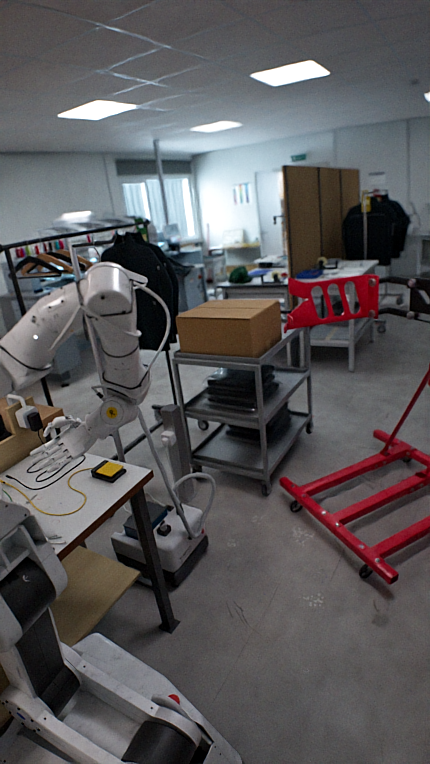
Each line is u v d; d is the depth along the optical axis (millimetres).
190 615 1850
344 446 2933
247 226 8890
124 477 1493
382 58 3279
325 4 2175
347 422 3227
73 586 1745
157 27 2294
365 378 3916
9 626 812
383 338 4858
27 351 860
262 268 5107
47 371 920
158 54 2752
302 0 2108
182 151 8082
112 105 3955
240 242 8930
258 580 1985
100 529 2451
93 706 1124
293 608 1817
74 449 1091
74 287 815
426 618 1668
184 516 1936
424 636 1596
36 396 4514
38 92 3147
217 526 2360
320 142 7523
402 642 1590
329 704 1414
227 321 2219
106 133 5278
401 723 1308
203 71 3272
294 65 3353
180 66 3075
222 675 1573
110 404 1037
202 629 1777
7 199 5504
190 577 2051
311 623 1736
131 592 2005
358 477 2601
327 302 2222
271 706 1438
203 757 1111
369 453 2819
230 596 1920
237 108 4837
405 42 2880
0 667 1411
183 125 5489
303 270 4258
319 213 4510
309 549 2122
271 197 8002
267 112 5251
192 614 1853
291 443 2743
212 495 2087
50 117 3997
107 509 1341
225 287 4376
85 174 6572
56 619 1595
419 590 1801
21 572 883
